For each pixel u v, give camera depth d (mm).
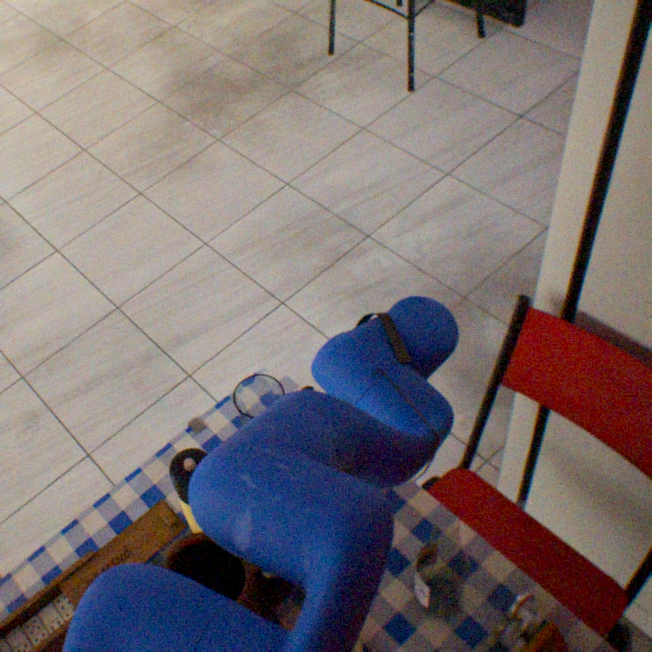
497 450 1953
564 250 1179
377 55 3008
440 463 1959
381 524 559
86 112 3149
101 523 1227
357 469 699
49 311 2528
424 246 2391
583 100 1003
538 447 1558
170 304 2447
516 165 2521
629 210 1044
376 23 3136
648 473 1194
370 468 705
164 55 3287
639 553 1472
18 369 2407
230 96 3030
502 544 1372
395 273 2350
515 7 2895
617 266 1115
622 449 1219
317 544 547
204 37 3310
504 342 1287
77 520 1238
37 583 1187
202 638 534
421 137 2685
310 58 3078
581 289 1215
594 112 1000
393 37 3057
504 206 2426
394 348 809
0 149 3109
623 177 1022
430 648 1026
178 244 2599
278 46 3168
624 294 1135
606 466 1399
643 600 1552
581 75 984
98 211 2775
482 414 1387
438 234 2409
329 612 521
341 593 527
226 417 1299
